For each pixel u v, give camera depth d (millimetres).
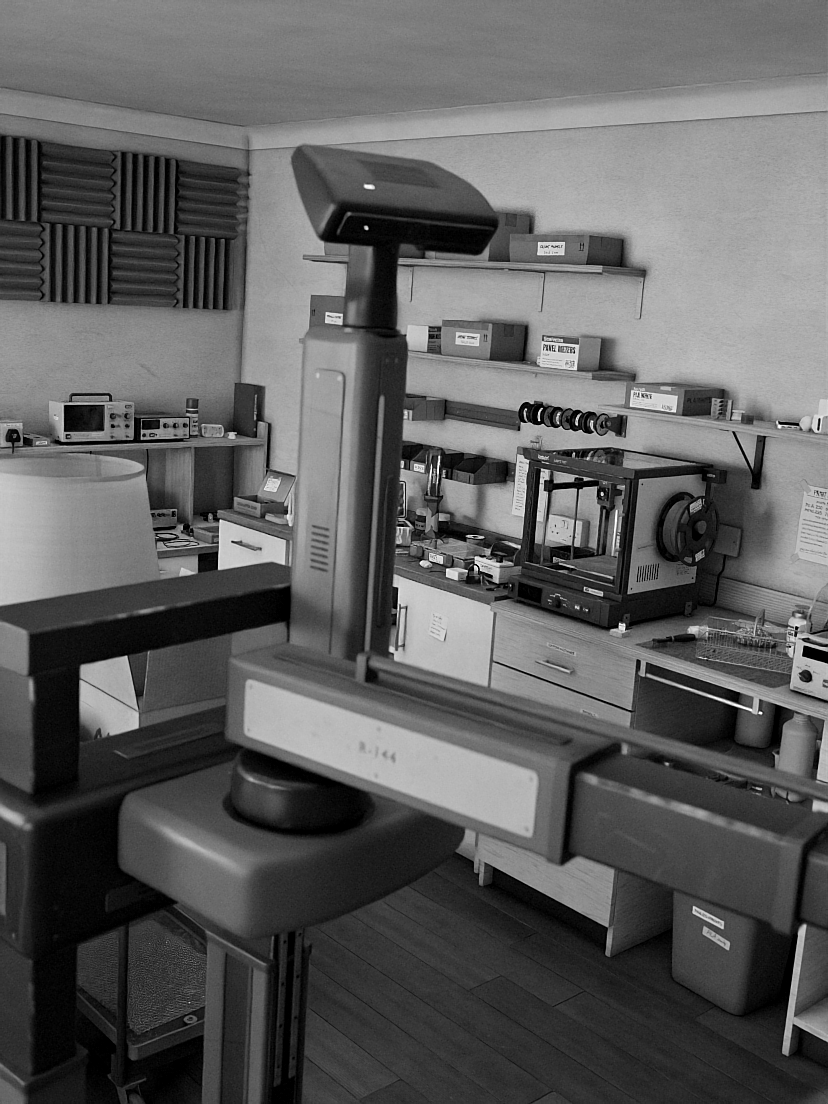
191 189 5204
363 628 1437
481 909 3685
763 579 3657
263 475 5446
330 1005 3145
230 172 5292
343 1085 2834
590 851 1060
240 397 5468
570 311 4117
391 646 4153
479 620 3774
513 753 1086
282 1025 1635
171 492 5356
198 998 2834
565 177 4083
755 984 3211
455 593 3832
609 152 3940
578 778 1059
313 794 1243
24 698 1265
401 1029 3064
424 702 1184
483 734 1112
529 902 3737
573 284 4097
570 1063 2971
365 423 1381
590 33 2992
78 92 4571
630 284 3924
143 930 3111
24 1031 1341
